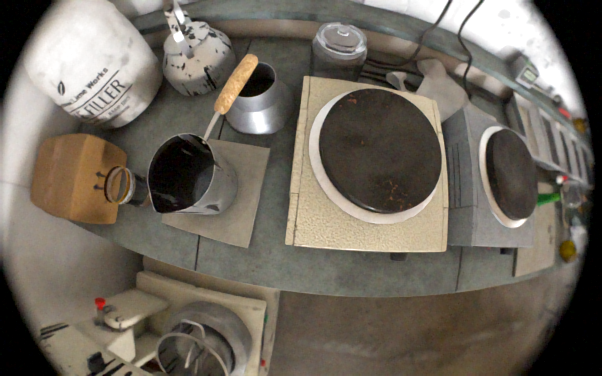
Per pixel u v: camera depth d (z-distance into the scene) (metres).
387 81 0.432
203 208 0.286
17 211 0.234
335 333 1.063
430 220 0.278
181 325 0.423
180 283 0.643
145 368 0.608
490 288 1.056
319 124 0.299
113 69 0.274
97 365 0.172
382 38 0.419
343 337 1.055
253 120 0.383
